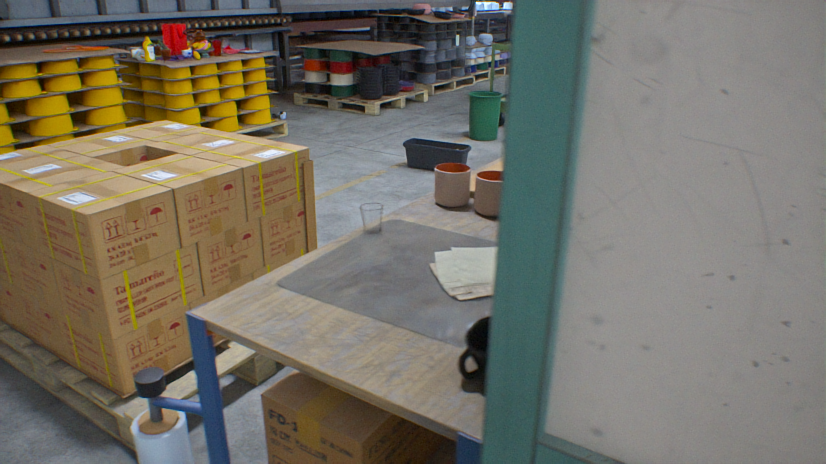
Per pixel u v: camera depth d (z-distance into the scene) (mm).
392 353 781
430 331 833
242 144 2340
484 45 9235
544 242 424
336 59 6711
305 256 1058
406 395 701
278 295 923
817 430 377
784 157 341
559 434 492
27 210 1813
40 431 1879
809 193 339
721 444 417
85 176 1932
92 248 1650
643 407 442
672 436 436
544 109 394
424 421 672
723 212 369
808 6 312
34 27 5228
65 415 1954
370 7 8919
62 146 2293
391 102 7067
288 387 1017
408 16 7738
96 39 5413
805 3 312
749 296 376
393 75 6878
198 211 1925
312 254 1066
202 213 1941
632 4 360
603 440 470
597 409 465
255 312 874
